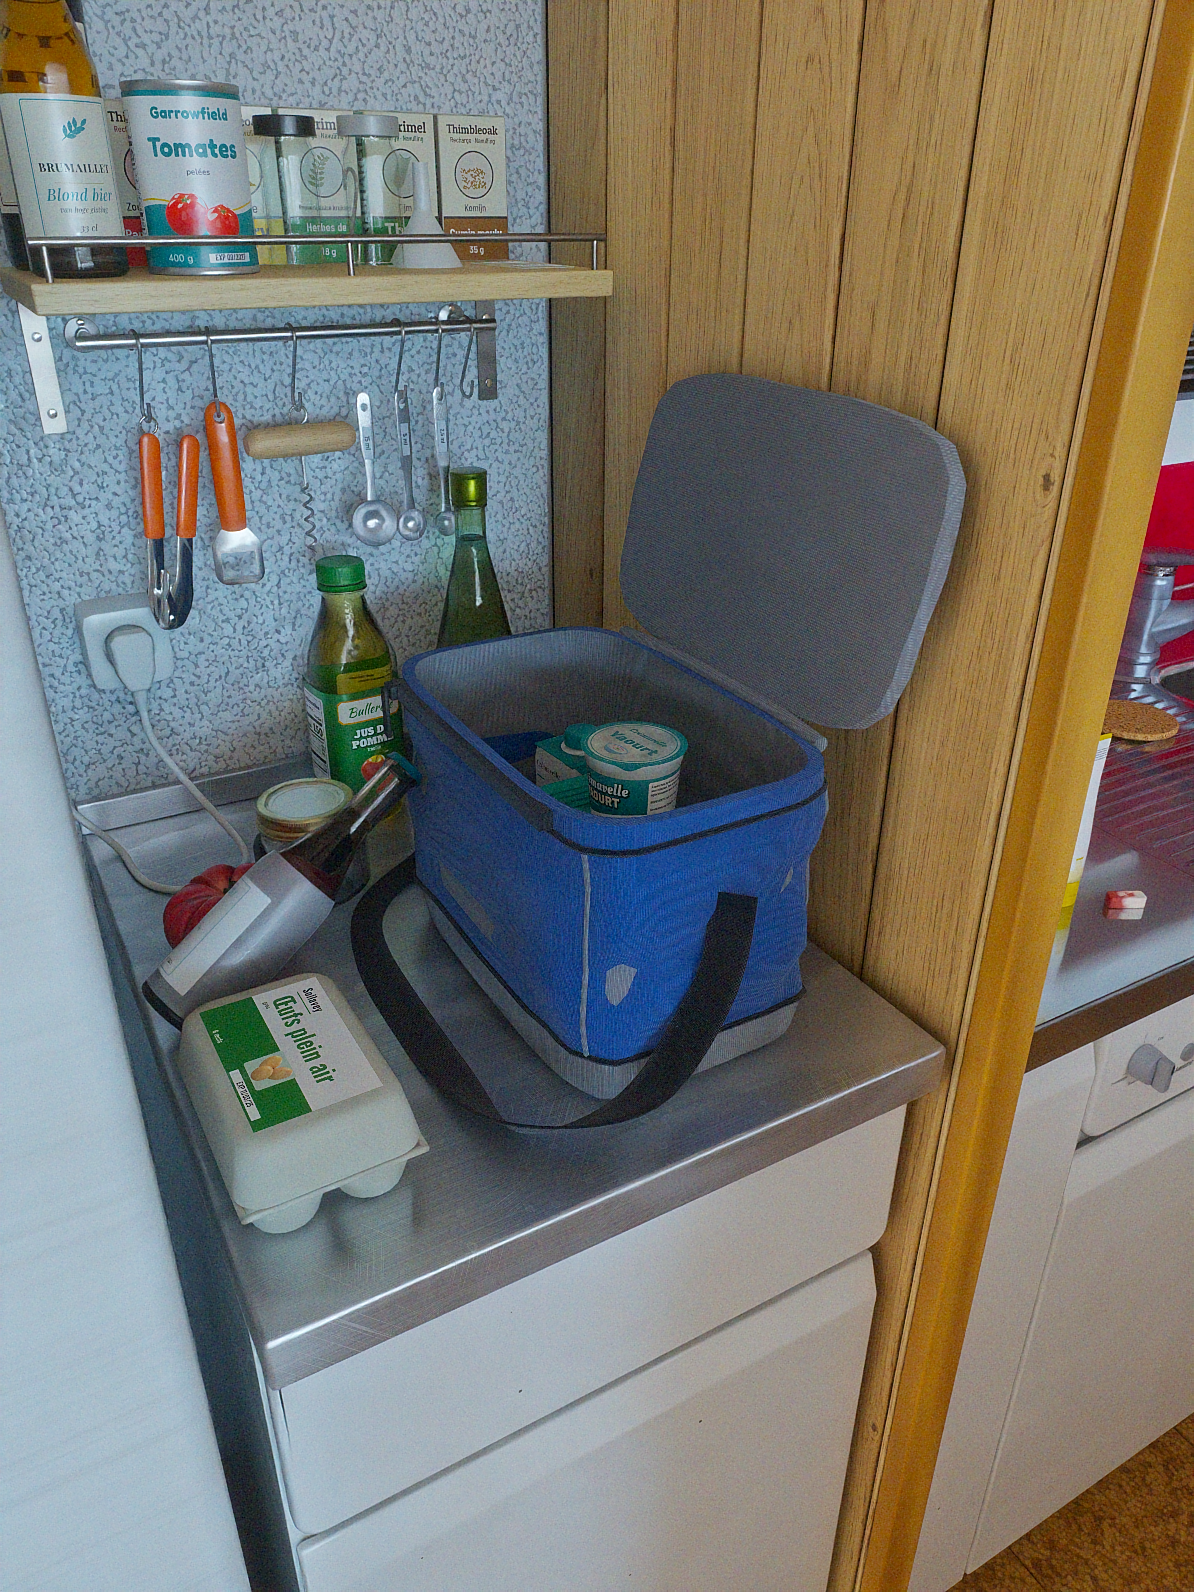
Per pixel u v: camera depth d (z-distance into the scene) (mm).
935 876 769
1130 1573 1333
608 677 919
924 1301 886
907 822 781
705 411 826
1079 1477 1282
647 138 864
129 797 1032
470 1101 716
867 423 694
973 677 700
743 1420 890
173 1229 1204
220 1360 959
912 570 665
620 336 956
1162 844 1047
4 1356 462
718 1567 969
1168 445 1049
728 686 798
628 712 915
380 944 878
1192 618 1422
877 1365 964
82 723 997
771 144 749
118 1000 1120
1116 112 543
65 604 951
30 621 943
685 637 848
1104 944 888
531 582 1162
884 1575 1036
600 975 678
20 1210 439
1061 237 583
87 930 411
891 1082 761
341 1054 662
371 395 1007
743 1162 714
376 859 994
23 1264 449
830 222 719
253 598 1028
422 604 1112
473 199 946
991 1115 795
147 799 1041
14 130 688
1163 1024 934
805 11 698
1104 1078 920
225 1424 1158
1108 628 640
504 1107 724
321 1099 628
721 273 823
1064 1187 964
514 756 937
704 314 851
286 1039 673
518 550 1140
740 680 795
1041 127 579
